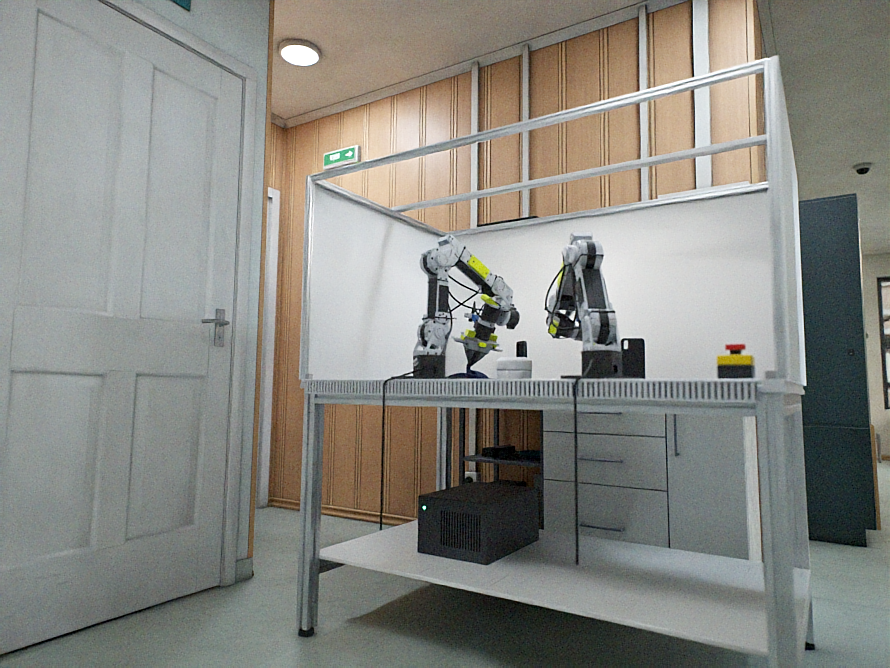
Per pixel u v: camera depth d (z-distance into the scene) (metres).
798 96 3.816
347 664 1.711
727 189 2.134
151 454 2.157
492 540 1.885
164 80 2.269
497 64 3.362
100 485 2.003
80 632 1.929
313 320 2.052
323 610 2.122
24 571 1.811
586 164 3.029
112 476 2.036
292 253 4.108
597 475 2.442
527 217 2.901
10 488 1.796
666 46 2.868
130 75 2.151
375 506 3.544
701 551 2.216
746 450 2.206
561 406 1.507
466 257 1.949
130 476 2.098
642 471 2.350
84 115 2.015
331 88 3.761
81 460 1.959
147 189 2.189
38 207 1.887
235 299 2.482
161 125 2.247
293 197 4.154
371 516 3.544
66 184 1.957
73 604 1.921
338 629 1.957
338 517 3.662
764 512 1.253
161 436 2.191
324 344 2.092
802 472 1.909
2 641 1.760
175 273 2.265
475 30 3.144
